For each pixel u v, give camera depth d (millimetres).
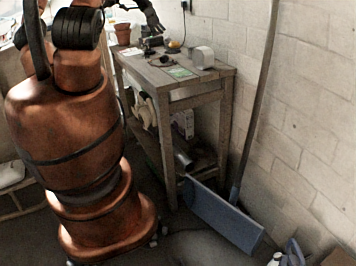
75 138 619
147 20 950
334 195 704
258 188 1150
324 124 684
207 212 1248
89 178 713
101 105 656
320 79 647
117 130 768
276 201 1038
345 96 576
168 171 1154
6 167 1260
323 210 767
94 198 802
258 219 1226
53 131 574
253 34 853
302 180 848
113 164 789
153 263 1086
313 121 726
